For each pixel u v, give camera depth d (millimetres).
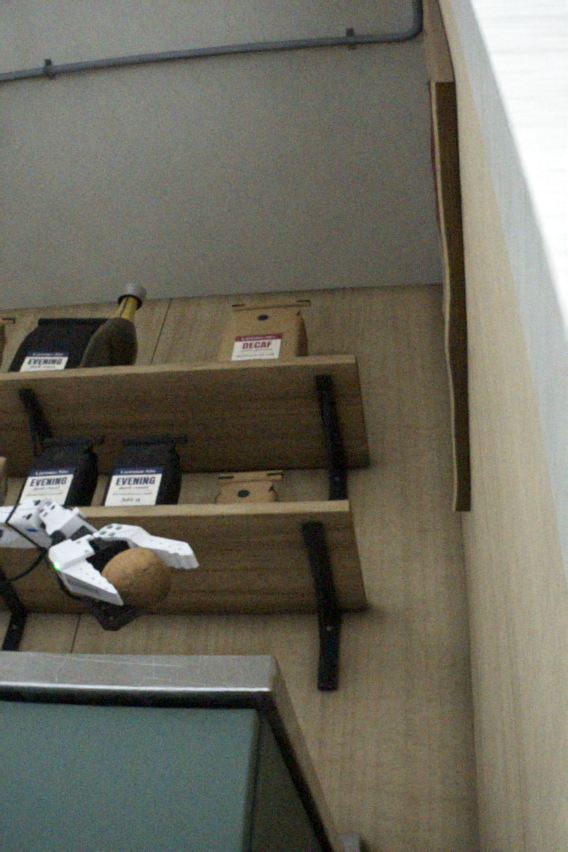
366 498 1630
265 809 623
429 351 1933
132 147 1889
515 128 251
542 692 313
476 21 334
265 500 1478
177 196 1973
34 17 1678
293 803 736
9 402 1593
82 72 1767
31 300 2166
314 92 1804
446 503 1607
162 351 2001
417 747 1248
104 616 863
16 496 1690
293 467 1691
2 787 596
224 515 1285
